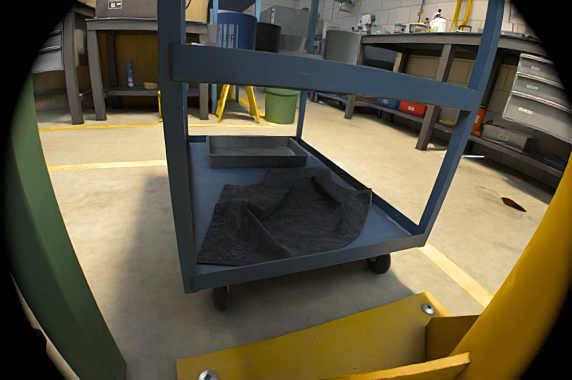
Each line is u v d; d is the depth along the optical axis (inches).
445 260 30.62
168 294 21.92
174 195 12.91
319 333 19.53
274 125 87.25
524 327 4.90
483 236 36.75
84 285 11.57
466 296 25.36
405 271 28.22
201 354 16.91
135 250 26.22
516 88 51.62
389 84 14.18
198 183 29.76
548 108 45.43
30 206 7.64
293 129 85.16
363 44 102.24
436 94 15.74
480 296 25.41
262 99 145.45
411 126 117.42
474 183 58.26
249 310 21.62
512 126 75.97
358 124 107.71
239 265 18.46
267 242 19.61
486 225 40.02
